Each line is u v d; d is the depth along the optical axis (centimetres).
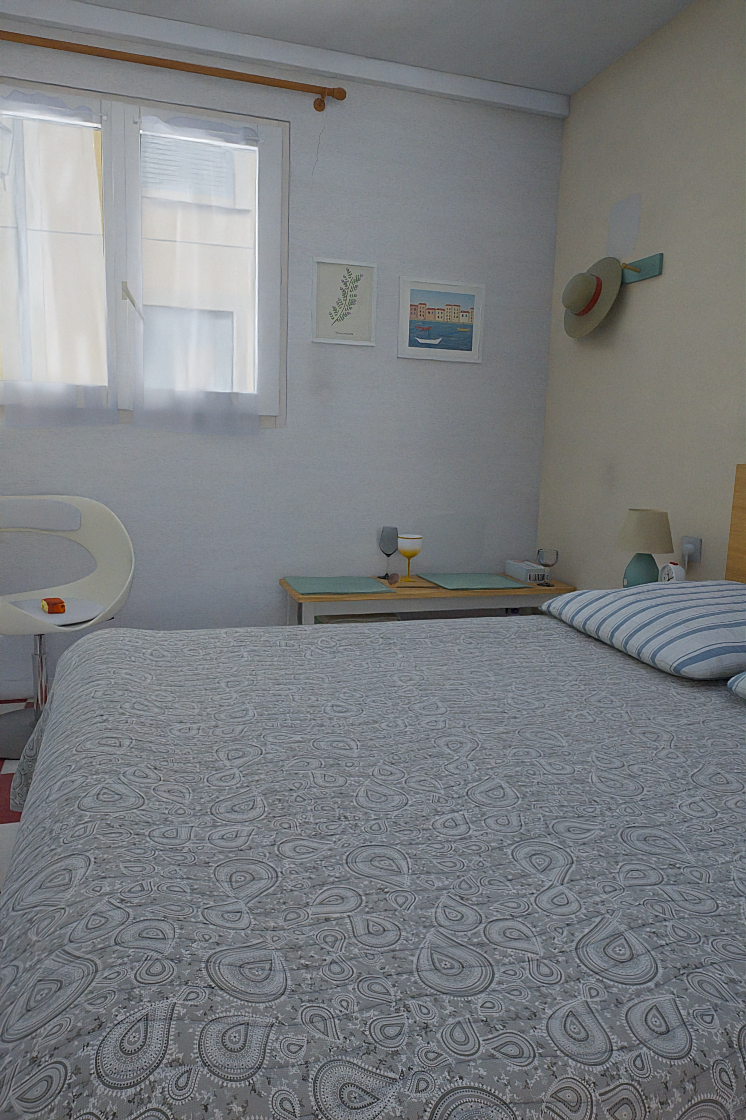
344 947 75.5
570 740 131.5
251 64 294.7
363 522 337.3
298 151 304.9
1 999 69.6
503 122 328.5
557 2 261.9
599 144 311.6
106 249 288.3
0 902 88.1
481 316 337.2
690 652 164.0
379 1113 56.3
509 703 149.3
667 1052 63.4
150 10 274.8
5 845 197.0
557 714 144.0
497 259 337.3
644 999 68.9
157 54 284.4
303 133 304.4
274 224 305.3
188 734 127.8
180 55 286.8
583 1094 59.6
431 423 339.8
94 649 170.3
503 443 351.9
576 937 77.8
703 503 259.0
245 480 318.7
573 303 304.6
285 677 161.1
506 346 344.9
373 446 333.3
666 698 155.3
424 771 117.3
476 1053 62.2
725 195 247.1
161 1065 56.7
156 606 315.6
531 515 362.1
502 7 266.0
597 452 316.7
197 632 190.0
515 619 215.0
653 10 264.9
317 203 310.2
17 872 91.2
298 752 122.9
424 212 324.1
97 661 161.1
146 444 304.6
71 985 65.8
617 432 303.6
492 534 357.4
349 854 93.2
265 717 137.8
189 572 317.6
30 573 298.9
